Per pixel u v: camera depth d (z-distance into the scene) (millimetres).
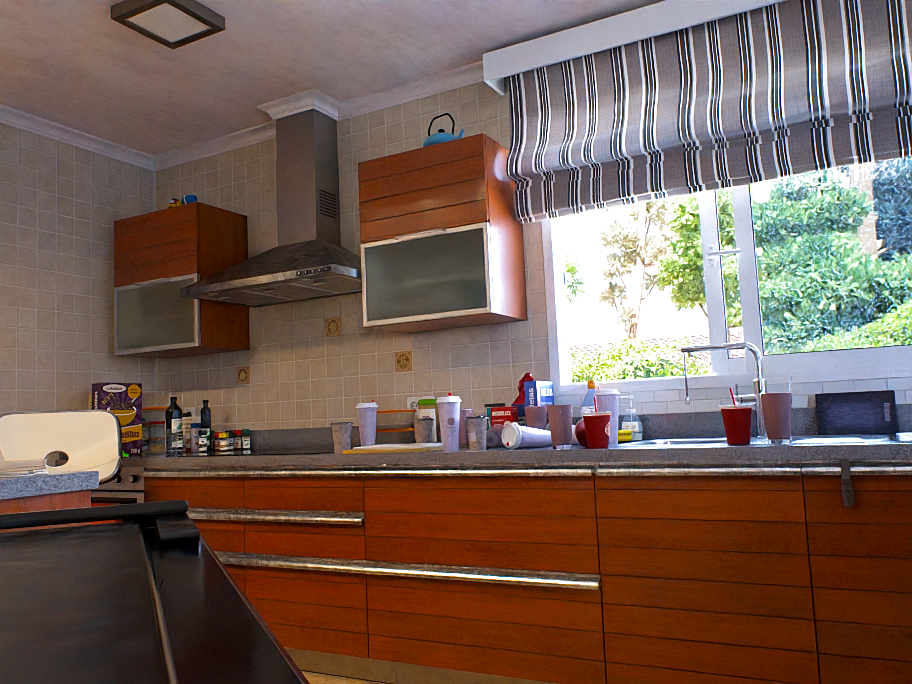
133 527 562
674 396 2957
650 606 2371
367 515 2893
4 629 283
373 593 2858
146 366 4291
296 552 3042
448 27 3088
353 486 2932
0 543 510
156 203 4434
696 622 2303
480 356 3368
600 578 2462
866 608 2094
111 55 3193
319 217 3639
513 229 3216
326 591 2961
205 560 454
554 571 2537
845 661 2110
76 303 3942
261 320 3991
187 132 4063
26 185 3758
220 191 4194
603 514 2460
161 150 4309
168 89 3537
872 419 2598
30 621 293
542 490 2565
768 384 2796
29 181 3773
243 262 3648
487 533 2651
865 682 2084
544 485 2562
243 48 3184
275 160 4017
